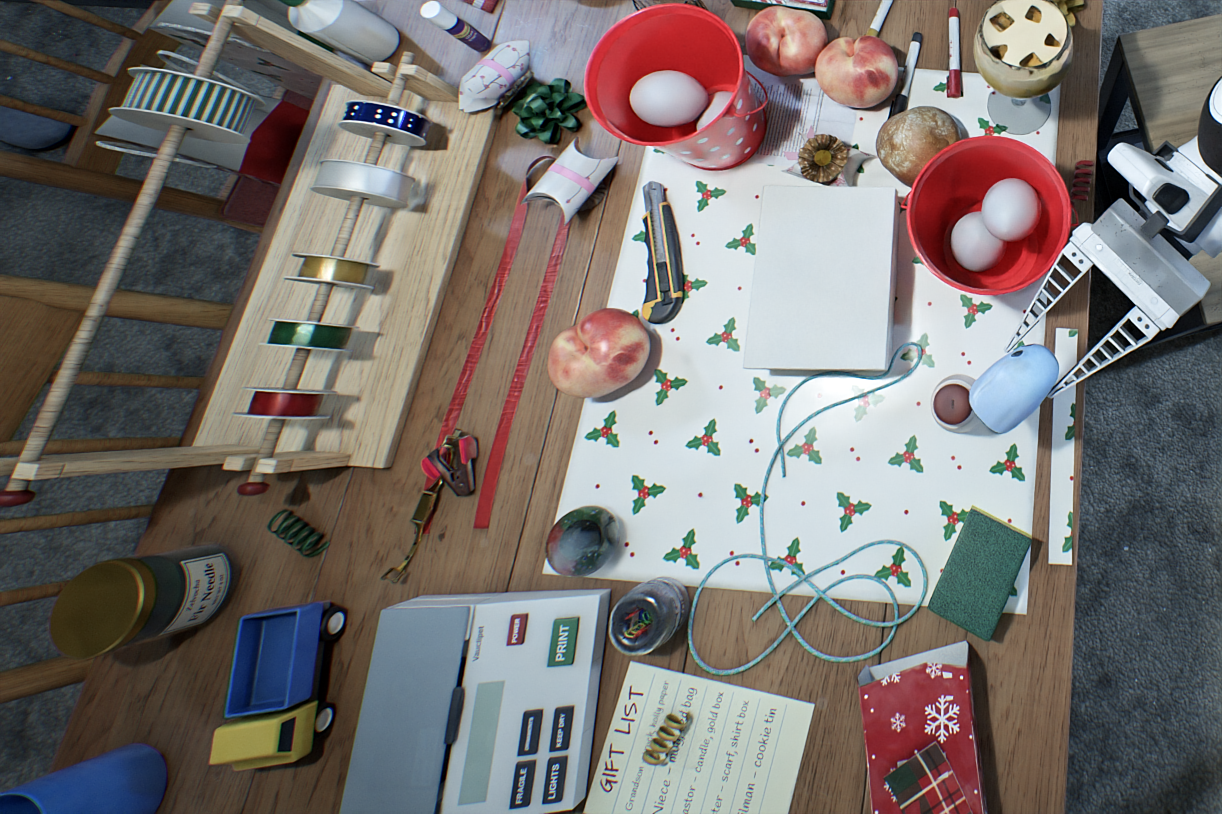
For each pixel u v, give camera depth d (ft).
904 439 2.586
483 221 2.798
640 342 2.507
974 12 3.092
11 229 5.267
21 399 2.337
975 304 2.729
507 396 2.611
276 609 2.276
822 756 2.308
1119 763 4.402
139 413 4.910
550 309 2.704
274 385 2.569
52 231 5.264
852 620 2.419
